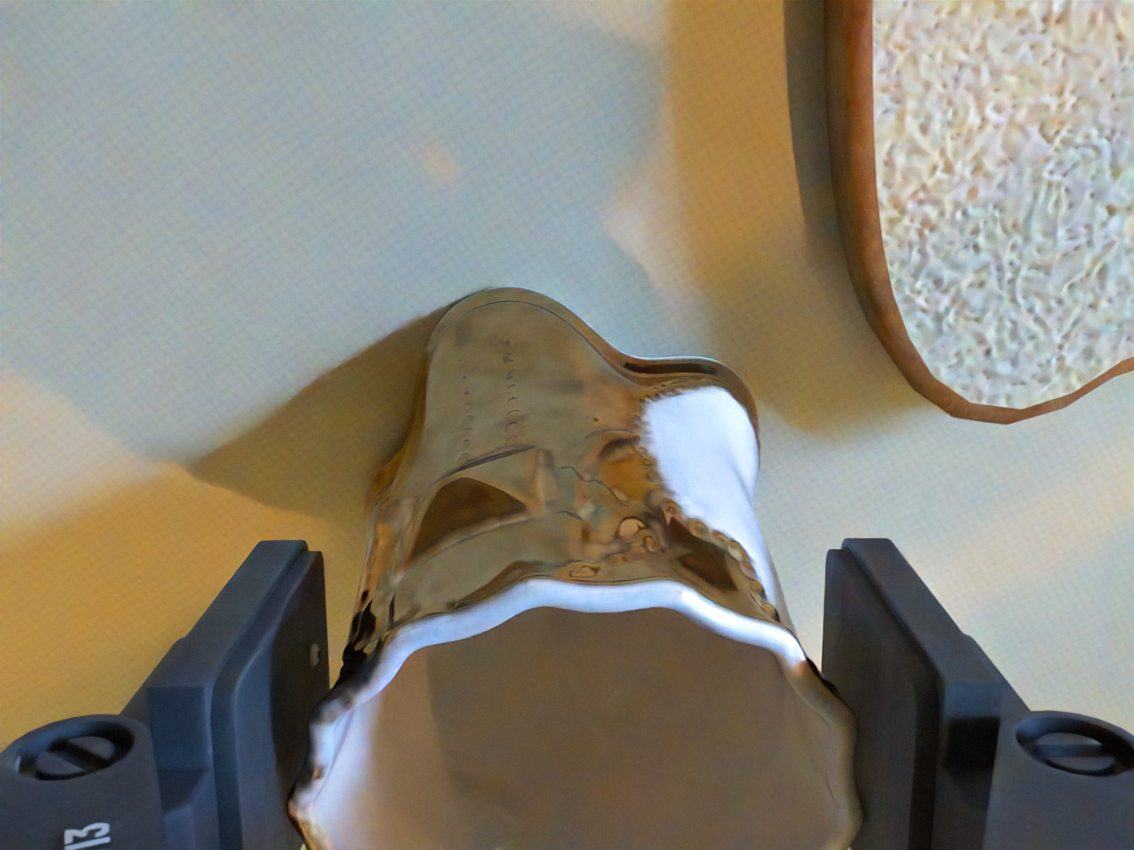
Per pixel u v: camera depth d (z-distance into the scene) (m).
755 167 0.167
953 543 0.198
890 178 0.156
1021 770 0.093
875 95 0.151
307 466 0.186
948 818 0.101
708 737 0.155
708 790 0.148
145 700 0.116
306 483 0.188
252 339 0.176
